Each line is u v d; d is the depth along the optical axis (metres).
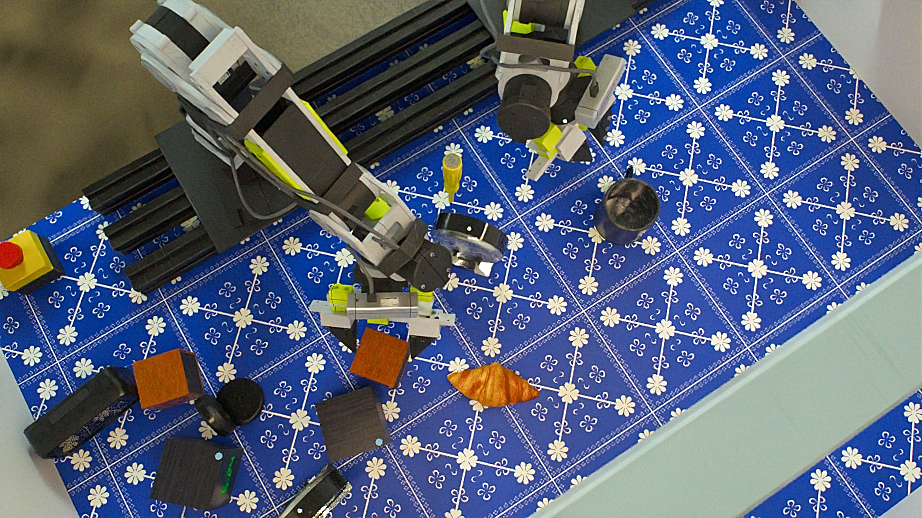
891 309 0.235
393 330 1.011
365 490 0.956
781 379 0.229
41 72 1.948
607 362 1.000
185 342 1.006
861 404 0.227
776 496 0.955
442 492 0.955
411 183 1.068
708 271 1.034
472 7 1.093
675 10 1.145
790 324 1.015
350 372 0.996
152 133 1.902
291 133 0.683
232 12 1.997
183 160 1.027
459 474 0.961
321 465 0.964
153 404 0.921
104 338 1.008
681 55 1.124
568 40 0.715
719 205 1.060
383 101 1.073
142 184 1.032
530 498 0.954
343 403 0.905
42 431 0.901
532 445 0.971
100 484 0.957
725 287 1.028
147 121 1.911
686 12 1.144
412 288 0.896
